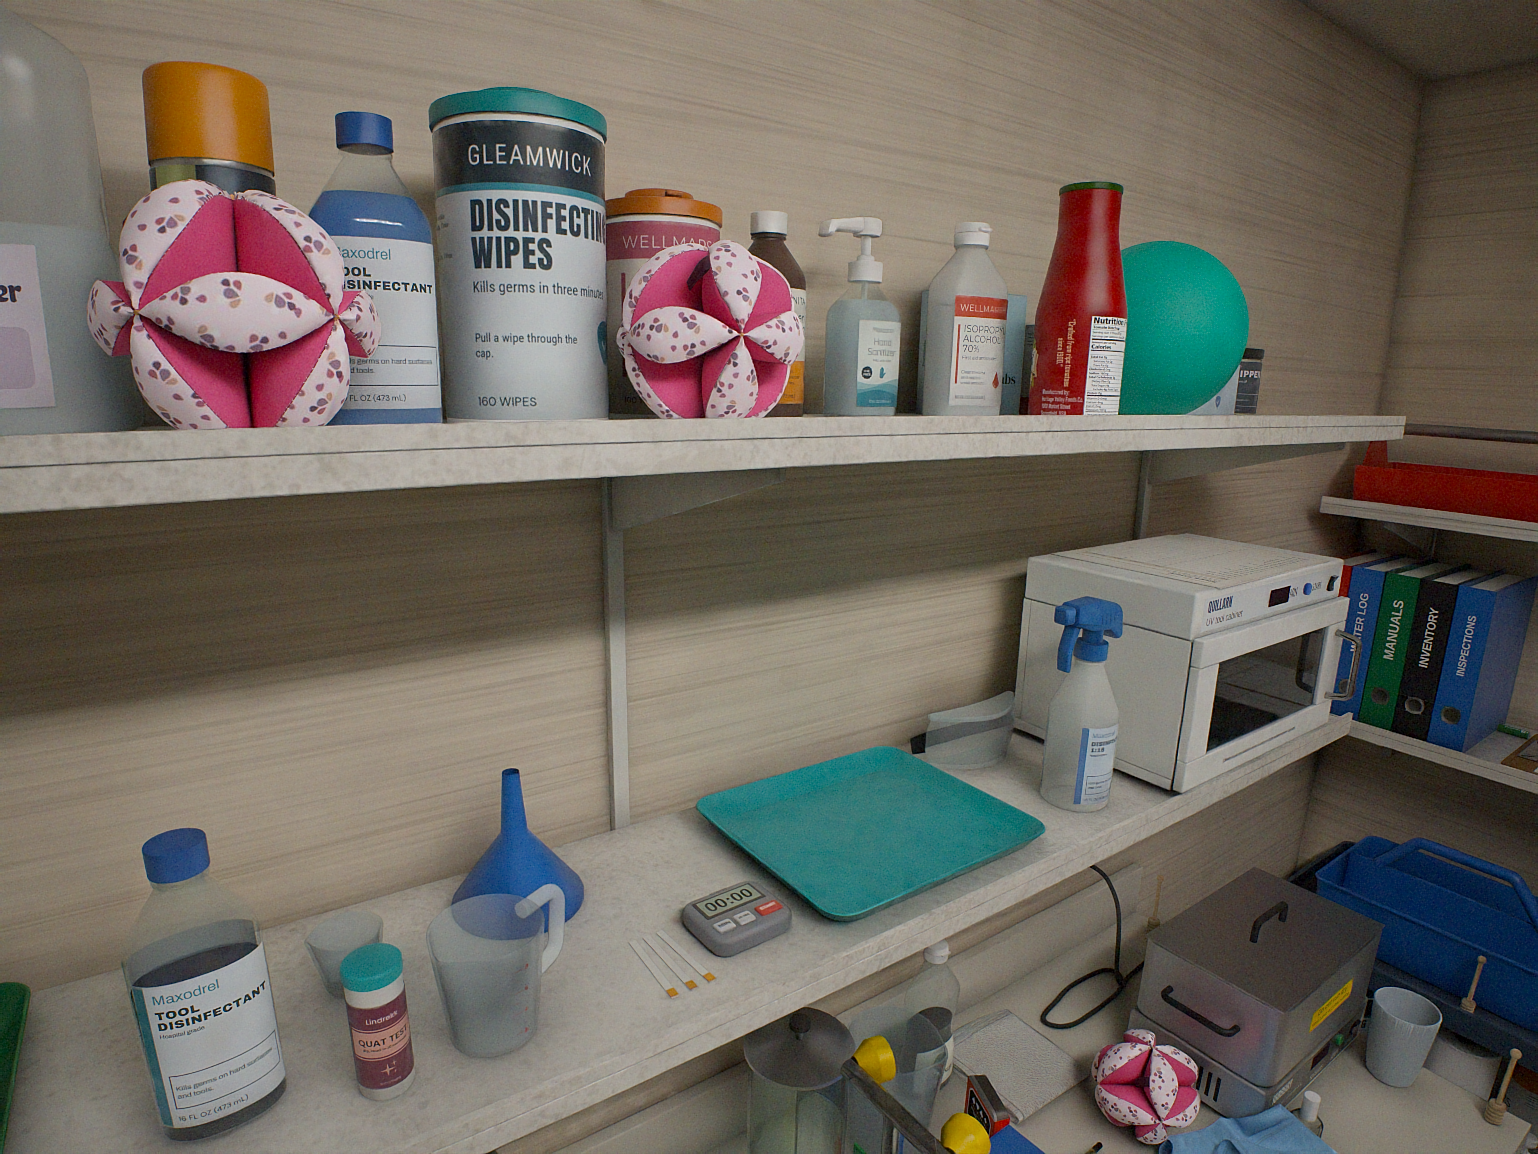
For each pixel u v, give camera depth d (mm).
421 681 727
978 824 866
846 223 751
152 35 535
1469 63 1450
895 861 797
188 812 643
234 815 663
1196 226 1221
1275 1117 994
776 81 798
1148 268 805
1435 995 1372
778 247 719
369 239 484
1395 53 1434
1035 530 1148
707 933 670
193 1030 465
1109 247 736
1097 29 1026
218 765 649
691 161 767
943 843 829
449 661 737
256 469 367
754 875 778
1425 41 1373
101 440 333
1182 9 1110
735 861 800
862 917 704
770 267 578
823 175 849
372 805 724
